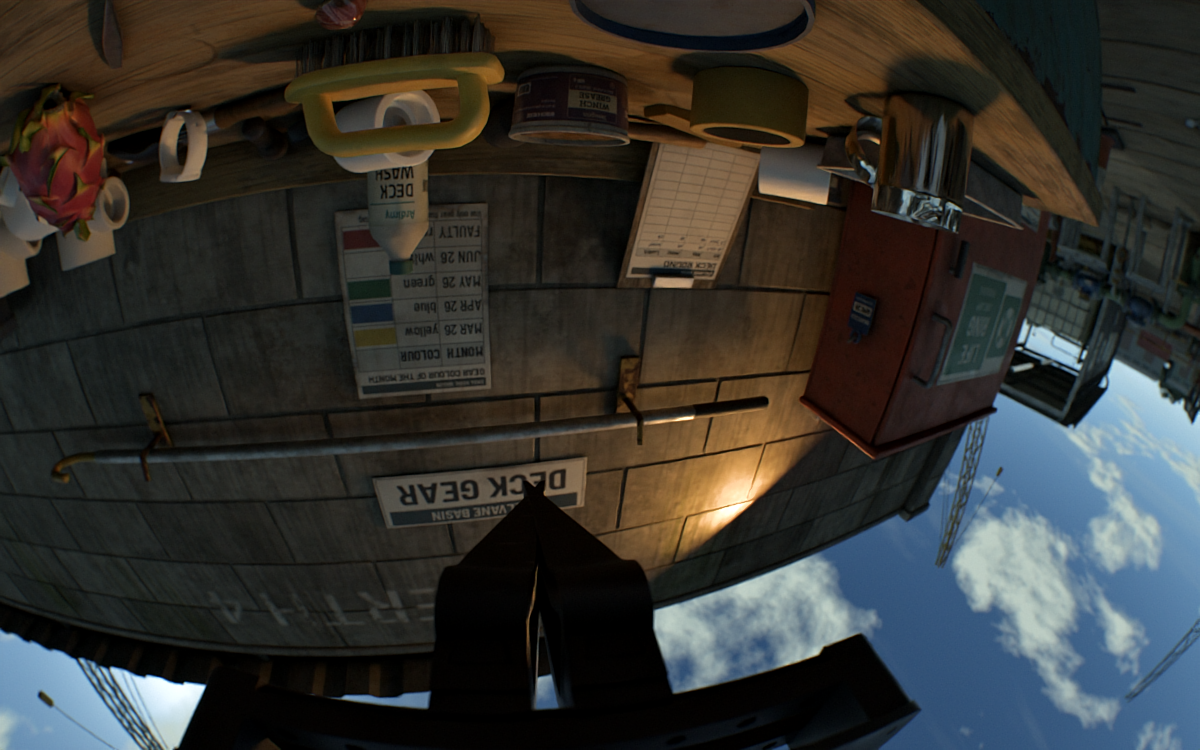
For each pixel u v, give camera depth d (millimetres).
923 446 1603
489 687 63
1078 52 141
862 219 746
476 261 707
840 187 627
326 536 867
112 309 485
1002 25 117
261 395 680
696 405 936
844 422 859
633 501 1096
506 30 209
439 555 996
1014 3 110
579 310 811
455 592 76
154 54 109
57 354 445
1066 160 172
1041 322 3789
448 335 751
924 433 836
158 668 833
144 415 592
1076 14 120
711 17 166
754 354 994
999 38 109
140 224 455
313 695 56
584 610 77
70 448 524
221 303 582
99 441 559
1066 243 1806
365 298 672
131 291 493
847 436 838
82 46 60
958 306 677
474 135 234
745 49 189
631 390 919
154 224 469
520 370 830
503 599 76
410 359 747
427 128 222
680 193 677
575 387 885
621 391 912
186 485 694
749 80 245
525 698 62
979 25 103
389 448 745
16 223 125
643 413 895
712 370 976
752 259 872
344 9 129
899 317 693
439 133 223
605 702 62
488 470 909
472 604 75
